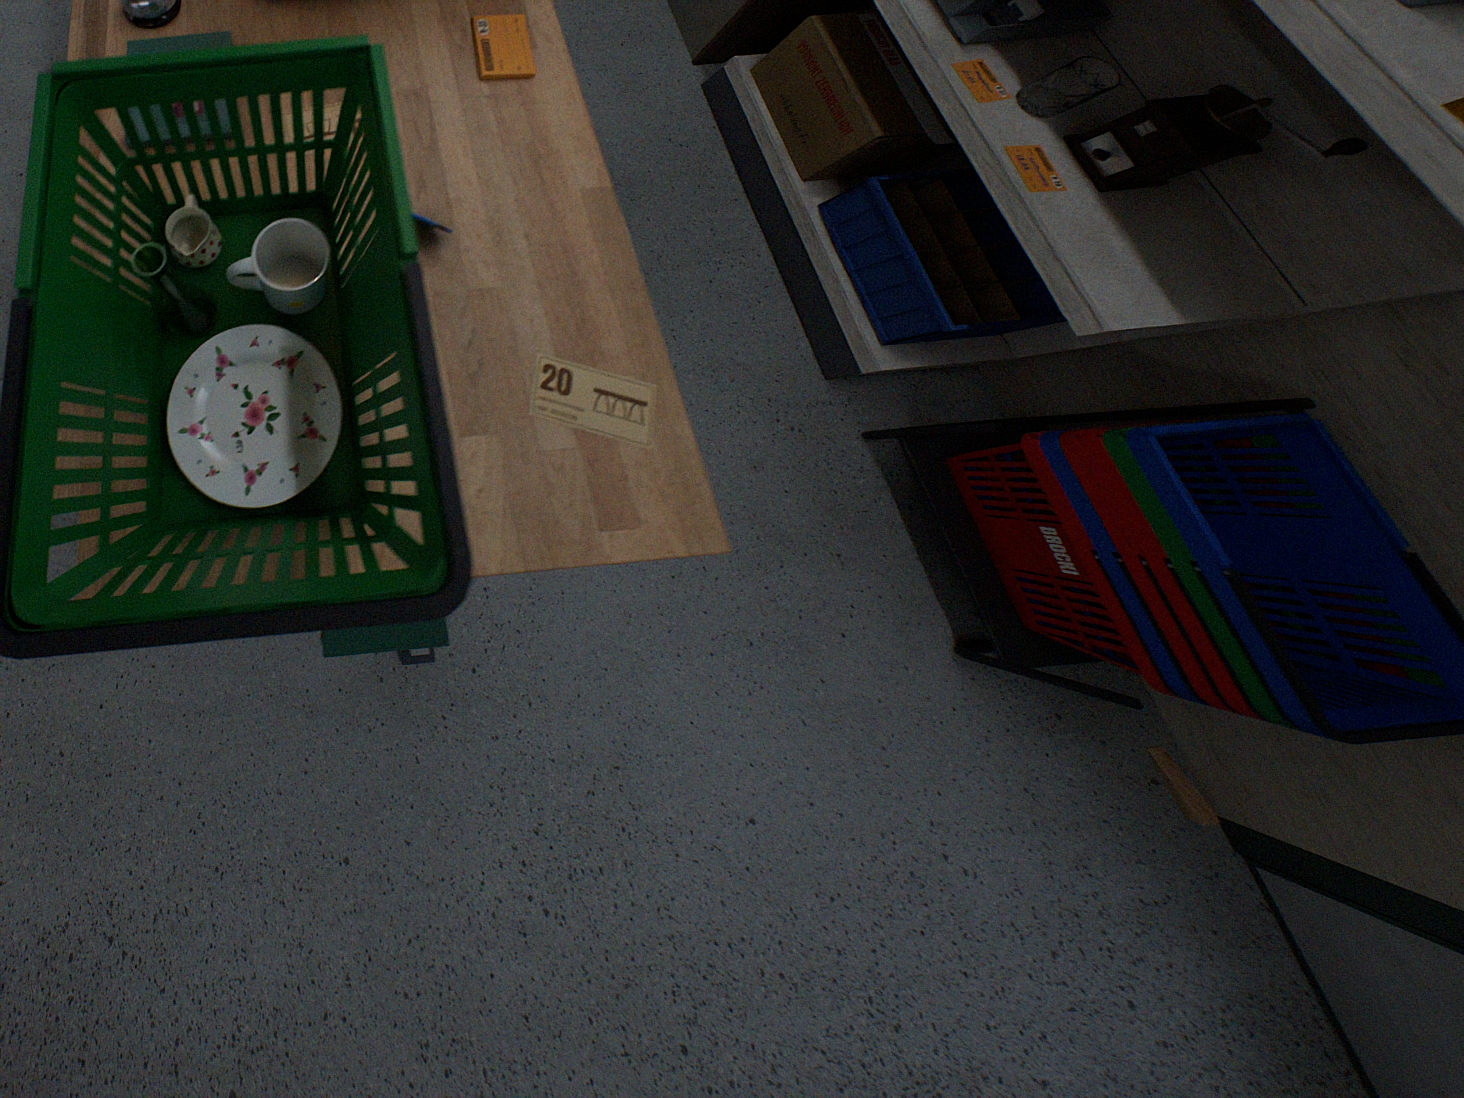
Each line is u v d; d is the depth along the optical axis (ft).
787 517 4.471
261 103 2.427
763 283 5.185
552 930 3.631
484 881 3.727
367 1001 3.535
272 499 1.760
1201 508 3.449
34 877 3.795
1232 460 3.337
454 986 3.549
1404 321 2.952
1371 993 3.230
